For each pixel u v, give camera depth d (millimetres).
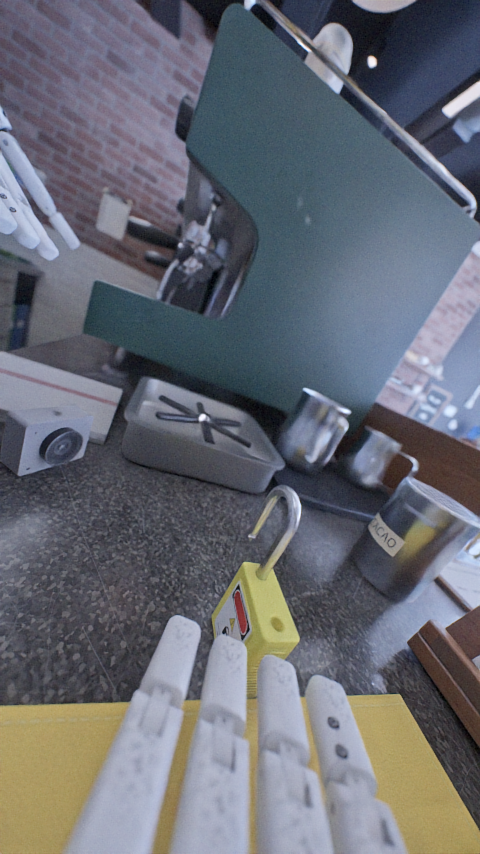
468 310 3270
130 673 116
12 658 105
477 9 1340
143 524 195
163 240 521
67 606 129
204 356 446
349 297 450
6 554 139
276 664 101
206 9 1874
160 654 89
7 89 1897
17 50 1836
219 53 308
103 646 121
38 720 92
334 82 396
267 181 365
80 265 2384
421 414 3788
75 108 1994
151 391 393
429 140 1619
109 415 298
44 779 82
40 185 247
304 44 342
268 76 323
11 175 194
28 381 290
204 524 222
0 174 186
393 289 458
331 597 208
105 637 124
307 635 169
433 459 465
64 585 137
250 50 312
